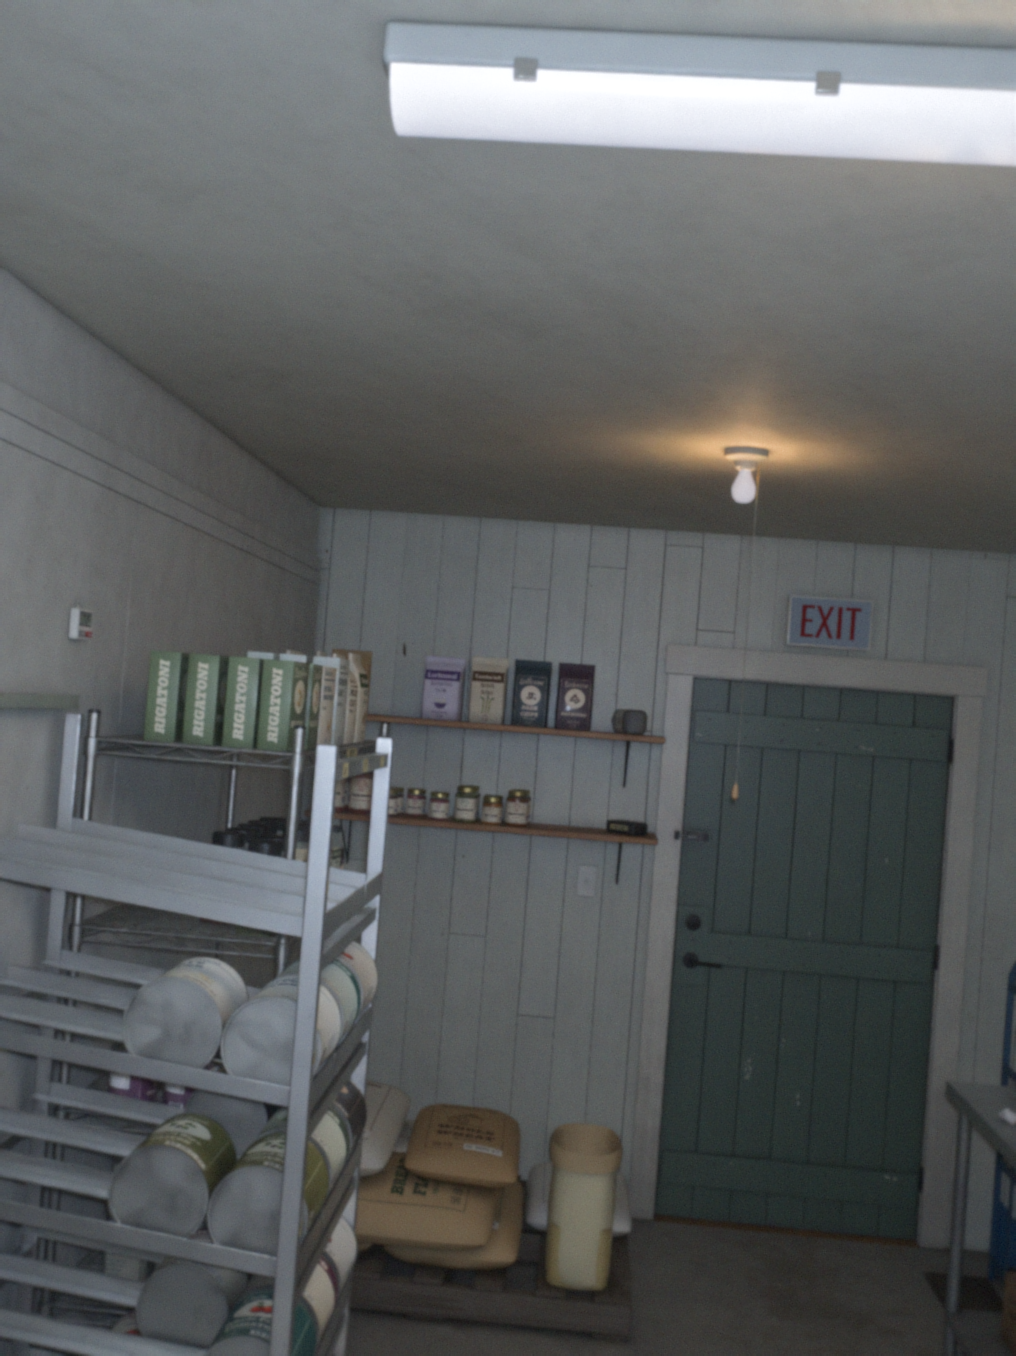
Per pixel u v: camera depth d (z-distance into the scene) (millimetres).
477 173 1863
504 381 3049
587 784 5267
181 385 3346
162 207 2093
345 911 2358
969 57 1415
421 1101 5276
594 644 5279
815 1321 4412
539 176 1857
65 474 2770
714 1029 5231
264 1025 2188
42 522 2675
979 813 5172
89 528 2920
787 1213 5196
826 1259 4935
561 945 5257
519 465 4099
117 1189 2196
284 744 2940
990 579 5191
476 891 5283
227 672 3020
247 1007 2191
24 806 2690
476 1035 5269
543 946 5262
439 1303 4200
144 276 2460
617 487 4361
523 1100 5252
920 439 3318
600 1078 5235
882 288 2215
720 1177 5198
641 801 5252
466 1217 4217
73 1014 2391
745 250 2086
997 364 2609
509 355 2819
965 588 5196
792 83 1428
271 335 2805
